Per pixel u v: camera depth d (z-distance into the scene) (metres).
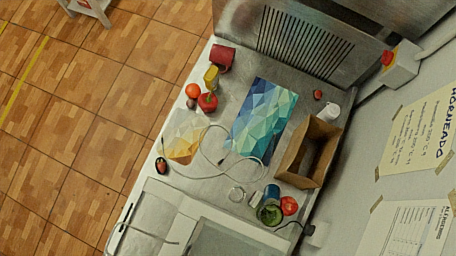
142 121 2.176
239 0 1.001
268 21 1.054
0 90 2.208
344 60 1.072
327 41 1.011
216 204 1.215
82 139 2.159
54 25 2.278
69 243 2.067
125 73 2.220
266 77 1.279
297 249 1.184
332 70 1.179
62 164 2.136
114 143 2.156
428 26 0.701
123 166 2.136
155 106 2.189
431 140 0.563
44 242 2.065
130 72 2.221
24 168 2.130
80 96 2.199
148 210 1.062
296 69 1.285
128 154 2.146
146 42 2.252
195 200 0.889
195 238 0.869
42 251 2.057
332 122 1.257
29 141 2.158
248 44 1.282
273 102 1.264
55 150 2.148
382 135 0.842
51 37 2.266
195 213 0.884
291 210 1.138
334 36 0.964
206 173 1.229
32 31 2.274
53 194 2.109
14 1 2.316
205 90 1.271
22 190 2.110
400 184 0.628
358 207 0.804
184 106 1.262
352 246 0.731
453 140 0.486
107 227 2.084
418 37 0.761
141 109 2.186
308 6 0.882
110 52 2.242
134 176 2.128
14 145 2.152
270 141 1.244
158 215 1.060
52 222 2.084
